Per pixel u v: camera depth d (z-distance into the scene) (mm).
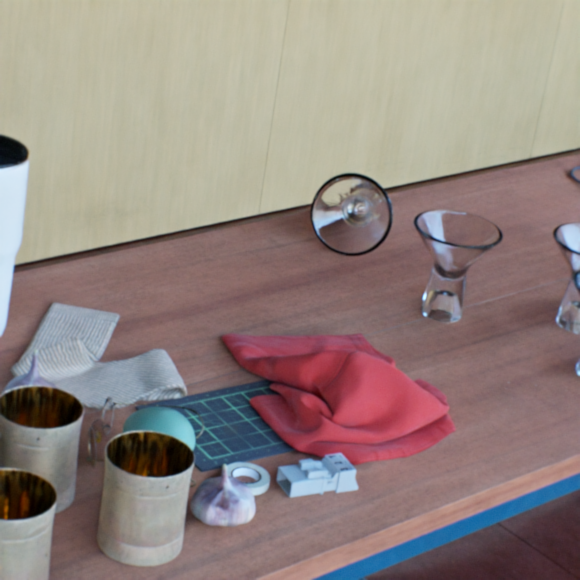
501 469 1732
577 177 2547
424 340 1976
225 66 4638
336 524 1597
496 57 5401
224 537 1551
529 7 5405
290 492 1622
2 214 1732
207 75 4608
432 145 5375
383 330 1985
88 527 1534
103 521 1493
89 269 2021
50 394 1567
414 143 5312
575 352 2004
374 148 5195
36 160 4340
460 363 1935
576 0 5552
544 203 2430
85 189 4491
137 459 1527
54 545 1502
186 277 2039
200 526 1561
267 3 4643
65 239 4519
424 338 1980
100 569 1479
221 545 1538
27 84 4219
